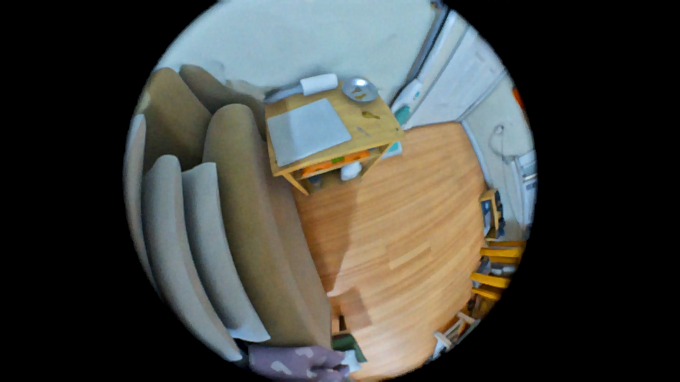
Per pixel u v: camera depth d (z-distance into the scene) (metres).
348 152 0.307
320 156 0.298
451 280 0.567
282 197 0.481
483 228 0.651
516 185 0.334
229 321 0.068
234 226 0.168
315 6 0.122
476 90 0.438
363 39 0.236
